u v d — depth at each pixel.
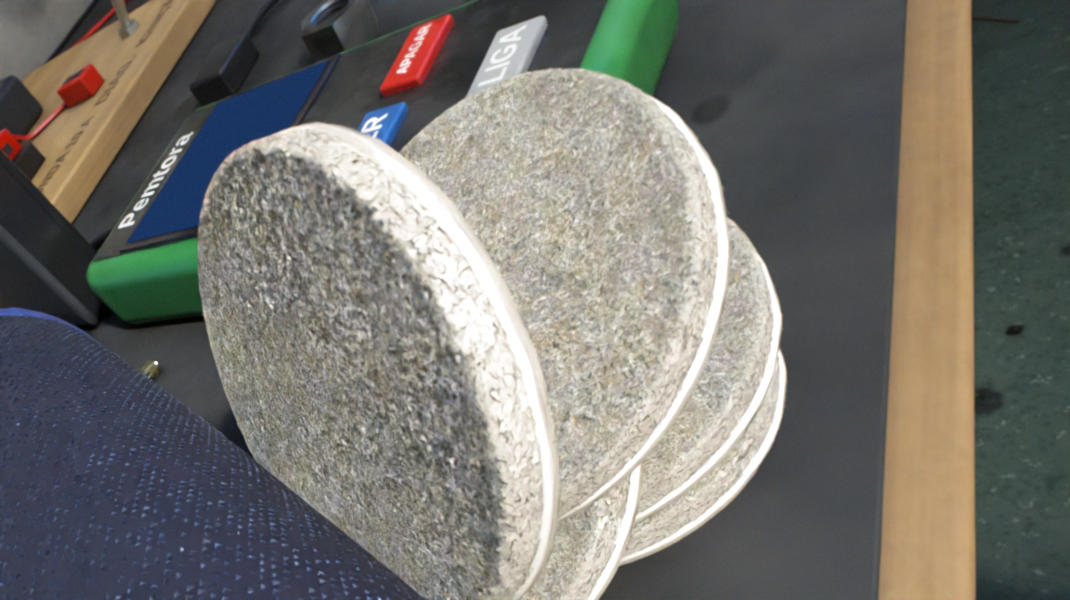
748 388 0.124
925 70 0.167
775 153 0.172
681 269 0.101
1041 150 1.079
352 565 0.100
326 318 0.105
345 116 0.229
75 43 0.641
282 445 0.140
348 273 0.095
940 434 0.127
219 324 0.139
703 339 0.104
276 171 0.097
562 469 0.112
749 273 0.129
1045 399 0.911
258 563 0.094
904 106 0.165
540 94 0.122
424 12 0.310
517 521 0.092
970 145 0.154
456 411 0.089
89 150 0.406
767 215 0.164
